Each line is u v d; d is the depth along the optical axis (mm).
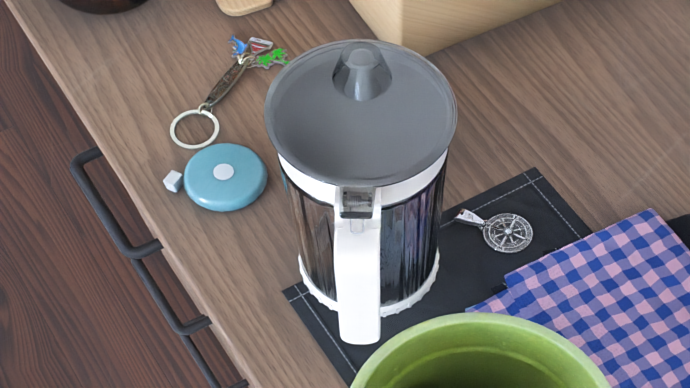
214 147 635
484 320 475
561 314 579
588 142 646
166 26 697
